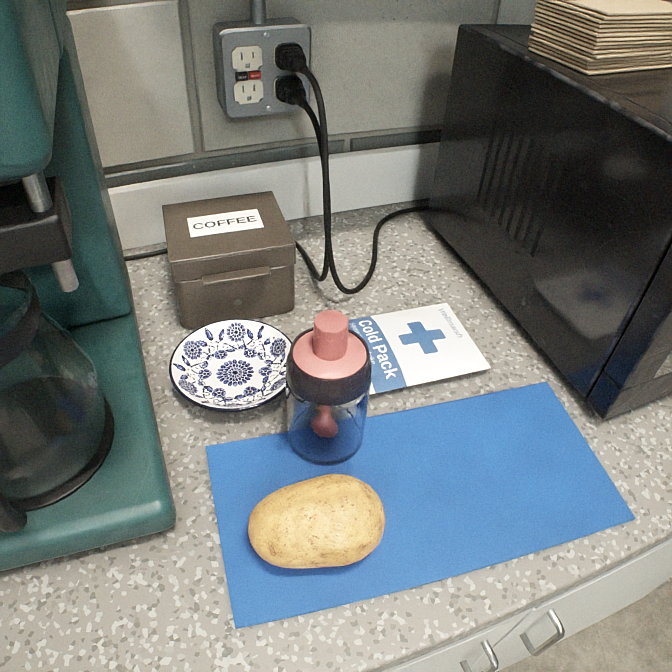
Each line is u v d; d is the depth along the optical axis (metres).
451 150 0.671
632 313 0.463
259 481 0.482
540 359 0.606
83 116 0.412
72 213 0.456
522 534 0.451
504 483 0.487
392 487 0.482
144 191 0.678
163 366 0.579
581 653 1.173
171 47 0.583
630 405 0.530
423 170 0.807
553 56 0.496
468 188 0.658
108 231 0.485
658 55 0.501
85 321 0.540
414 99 0.738
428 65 0.707
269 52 0.581
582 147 0.466
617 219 0.451
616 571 0.627
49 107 0.219
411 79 0.714
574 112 0.463
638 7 0.464
